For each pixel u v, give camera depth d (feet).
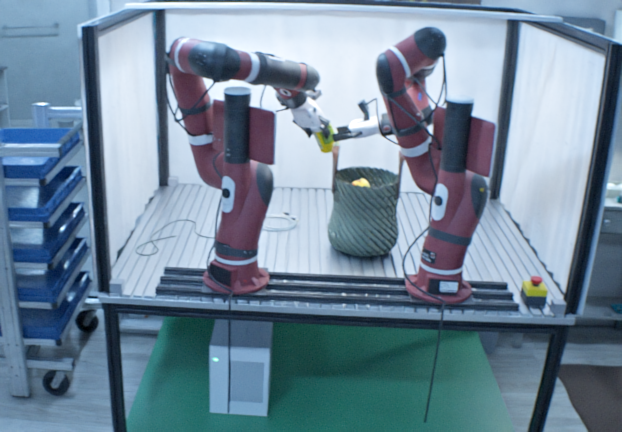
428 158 7.279
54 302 10.219
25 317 11.064
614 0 10.261
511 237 8.809
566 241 7.419
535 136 8.537
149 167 10.149
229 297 7.210
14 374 10.548
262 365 8.755
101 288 7.550
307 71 7.300
